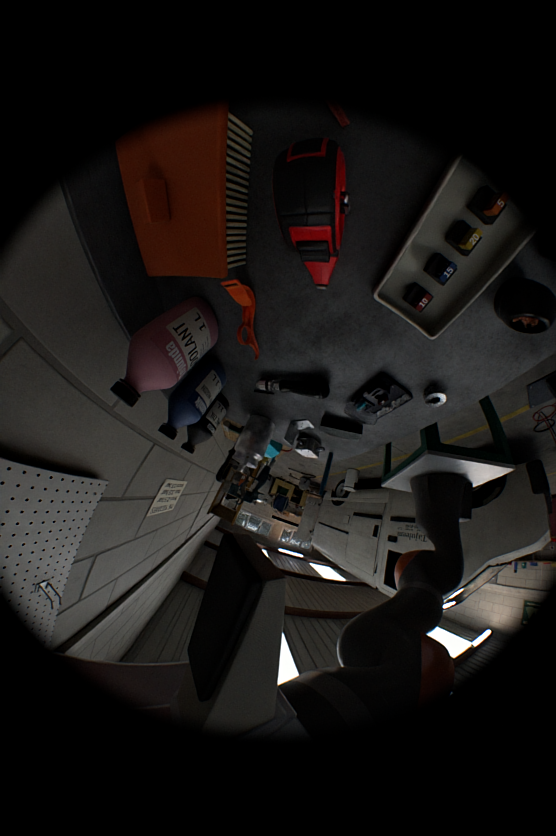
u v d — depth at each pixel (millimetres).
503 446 236
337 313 166
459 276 65
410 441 1525
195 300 196
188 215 69
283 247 120
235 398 454
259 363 296
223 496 3171
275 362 279
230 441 1639
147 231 80
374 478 2907
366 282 122
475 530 686
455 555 229
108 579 272
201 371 304
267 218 96
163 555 807
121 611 323
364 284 124
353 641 117
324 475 471
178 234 85
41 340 76
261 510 6909
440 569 232
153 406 377
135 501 408
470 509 302
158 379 185
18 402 66
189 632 858
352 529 2420
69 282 76
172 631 767
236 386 397
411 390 202
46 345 85
